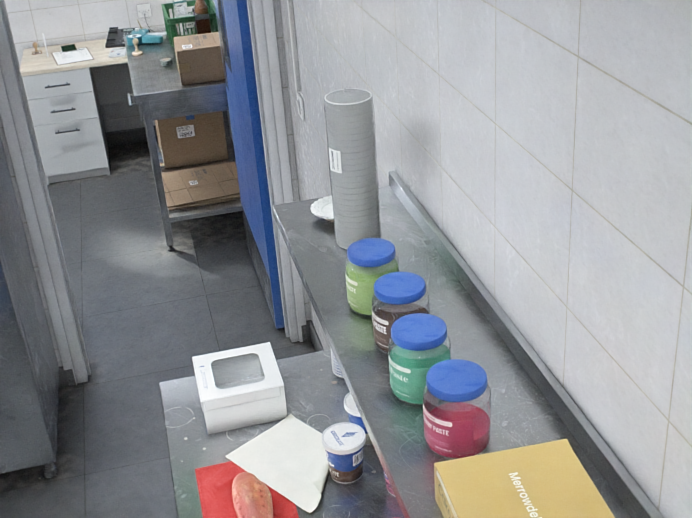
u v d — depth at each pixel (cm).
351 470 218.1
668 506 128.9
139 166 637.8
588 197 136.3
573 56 133.1
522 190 160.1
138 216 568.8
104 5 632.3
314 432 237.0
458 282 197.4
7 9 618.8
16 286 333.5
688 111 107.6
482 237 184.3
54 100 596.0
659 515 130.6
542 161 149.9
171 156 575.0
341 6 266.7
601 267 136.1
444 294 193.5
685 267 114.1
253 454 231.0
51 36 632.8
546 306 158.8
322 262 208.8
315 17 305.0
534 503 130.0
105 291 491.6
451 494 132.6
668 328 120.6
